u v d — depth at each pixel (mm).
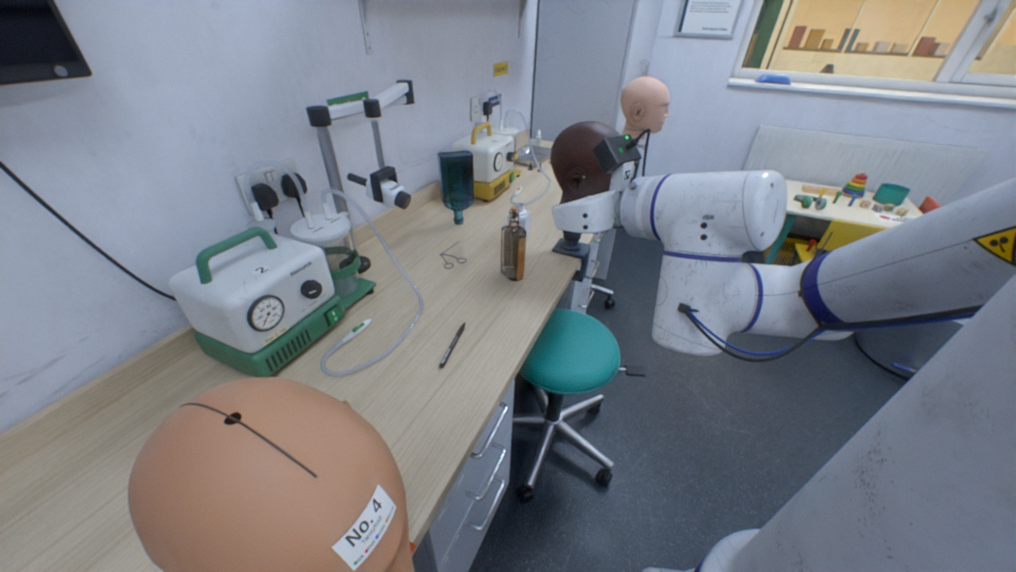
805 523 224
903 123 2208
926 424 161
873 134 2285
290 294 704
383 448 286
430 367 761
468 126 1578
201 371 739
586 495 1320
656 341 568
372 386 719
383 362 768
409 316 884
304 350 790
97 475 574
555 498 1309
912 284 342
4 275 545
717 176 500
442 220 1286
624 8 1719
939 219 322
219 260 696
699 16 2323
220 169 766
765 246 484
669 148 2776
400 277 1010
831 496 208
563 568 1145
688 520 1262
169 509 223
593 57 1868
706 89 2504
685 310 517
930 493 155
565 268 1064
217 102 730
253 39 758
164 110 660
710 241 500
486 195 1381
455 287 980
